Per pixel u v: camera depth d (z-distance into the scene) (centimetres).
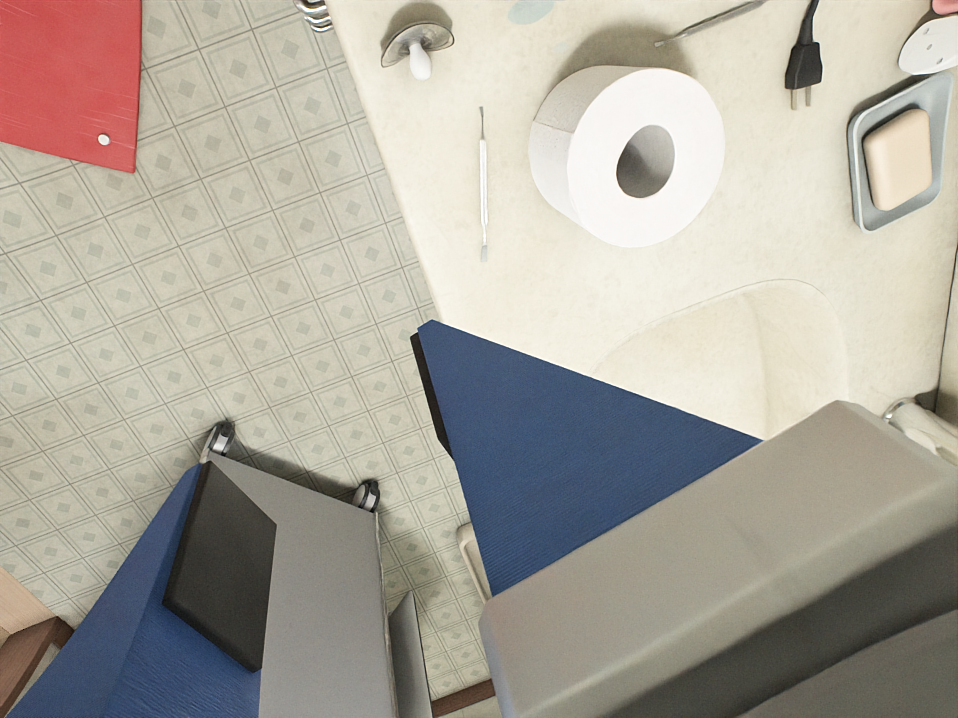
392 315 135.2
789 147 52.4
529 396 6.9
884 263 60.1
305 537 126.4
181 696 7.4
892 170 52.5
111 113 105.9
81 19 99.6
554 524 5.2
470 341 8.8
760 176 53.1
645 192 43.3
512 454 6.2
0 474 133.4
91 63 102.2
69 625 155.8
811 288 59.8
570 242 52.3
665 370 77.6
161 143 110.8
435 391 8.2
